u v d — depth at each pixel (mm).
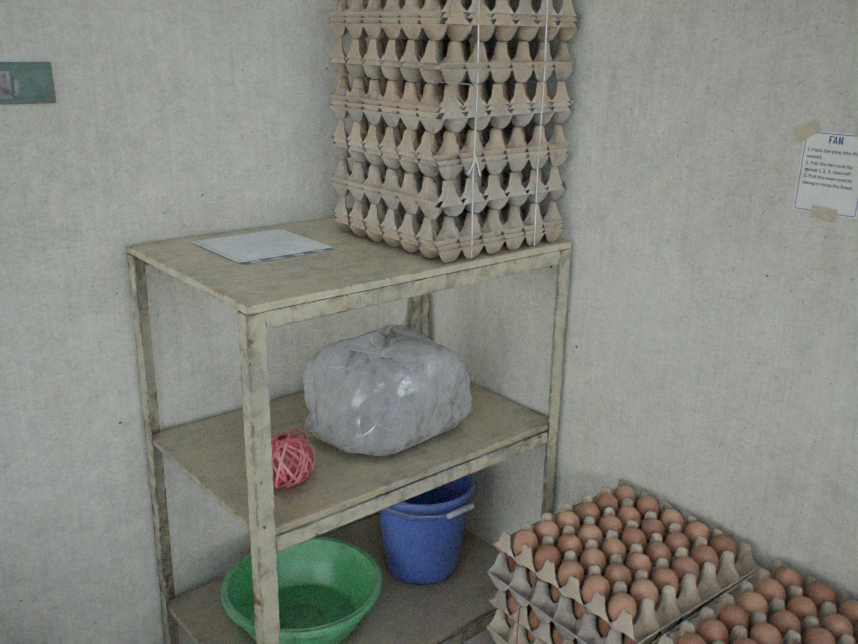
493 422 1633
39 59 1309
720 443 1382
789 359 1261
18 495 1464
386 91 1385
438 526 1678
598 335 1538
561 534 1414
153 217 1486
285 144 1612
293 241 1485
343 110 1461
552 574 1294
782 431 1293
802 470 1280
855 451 1212
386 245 1478
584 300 1548
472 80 1300
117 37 1372
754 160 1243
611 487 1587
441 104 1276
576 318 1572
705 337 1365
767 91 1209
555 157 1458
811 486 1274
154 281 1517
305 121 1626
